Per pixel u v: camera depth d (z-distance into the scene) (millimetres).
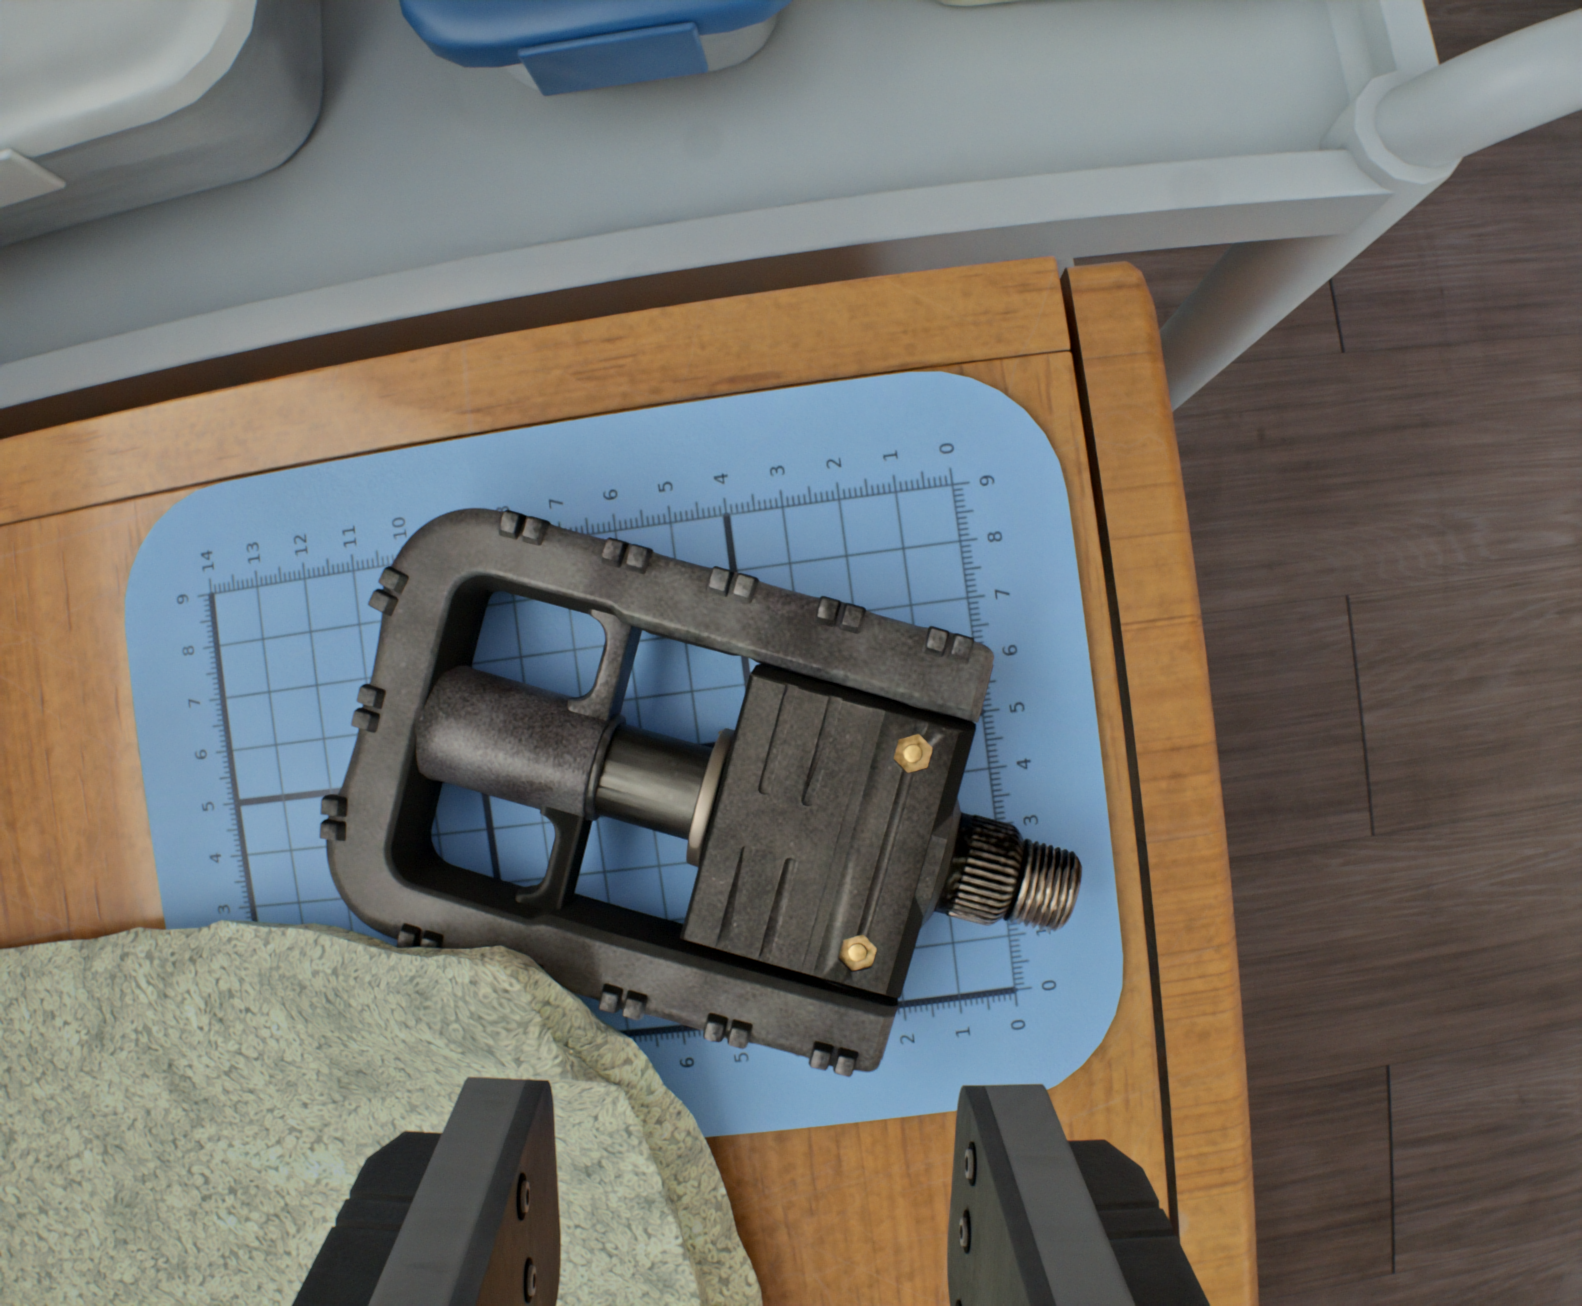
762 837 221
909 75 336
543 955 224
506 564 224
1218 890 247
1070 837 244
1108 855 244
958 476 245
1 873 259
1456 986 1022
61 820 258
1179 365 538
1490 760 1019
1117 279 246
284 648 252
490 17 282
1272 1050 1032
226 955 232
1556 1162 1018
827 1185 250
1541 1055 1018
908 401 245
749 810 221
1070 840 244
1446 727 1021
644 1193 225
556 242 320
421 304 321
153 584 254
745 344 249
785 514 246
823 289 248
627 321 250
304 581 252
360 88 344
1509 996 1020
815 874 221
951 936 246
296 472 252
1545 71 262
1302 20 329
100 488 257
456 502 250
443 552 224
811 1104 247
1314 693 1027
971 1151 106
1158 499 246
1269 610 1029
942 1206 248
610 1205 227
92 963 241
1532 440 1014
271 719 253
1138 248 344
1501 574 1017
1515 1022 1019
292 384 254
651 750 228
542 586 224
